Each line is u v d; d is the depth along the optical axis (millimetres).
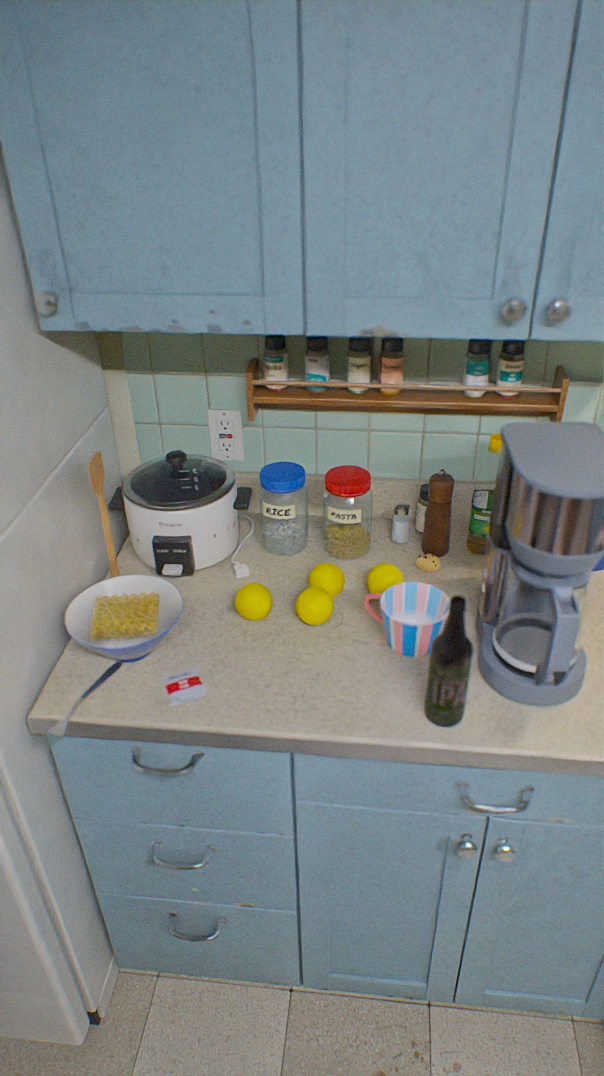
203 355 1445
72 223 1032
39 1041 1585
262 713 1130
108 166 986
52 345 1204
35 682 1200
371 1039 1578
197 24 888
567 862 1248
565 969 1434
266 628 1294
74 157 984
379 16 864
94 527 1415
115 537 1528
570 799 1148
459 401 1372
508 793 1155
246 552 1488
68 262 1063
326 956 1487
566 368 1382
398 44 877
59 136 972
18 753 1154
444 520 1419
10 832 1140
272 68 897
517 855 1252
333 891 1371
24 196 1011
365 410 1461
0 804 1105
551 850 1235
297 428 1510
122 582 1282
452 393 1403
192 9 880
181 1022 1611
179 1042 1579
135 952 1562
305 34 875
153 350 1450
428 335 1057
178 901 1435
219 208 1000
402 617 1282
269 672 1203
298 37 881
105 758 1214
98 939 1541
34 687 1197
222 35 891
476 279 1015
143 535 1381
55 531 1247
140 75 923
